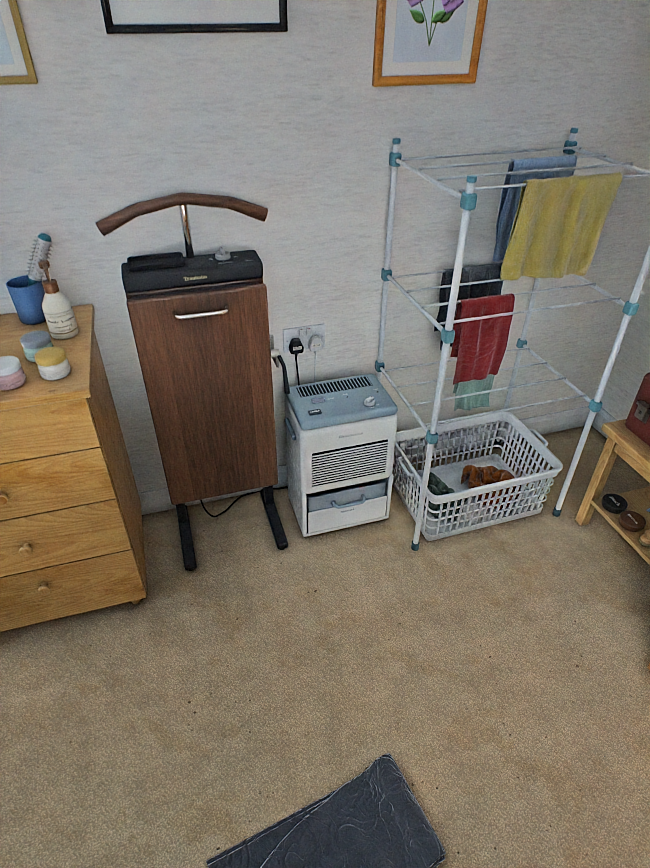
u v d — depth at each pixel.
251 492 2.225
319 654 1.687
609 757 1.461
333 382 1.905
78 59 1.300
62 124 1.363
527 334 2.184
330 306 1.864
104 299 1.638
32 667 1.652
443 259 1.883
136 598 1.740
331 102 1.505
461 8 1.454
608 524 2.104
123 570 1.654
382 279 1.827
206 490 1.907
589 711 1.554
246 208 1.504
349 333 1.947
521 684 1.615
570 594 1.858
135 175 1.473
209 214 1.583
